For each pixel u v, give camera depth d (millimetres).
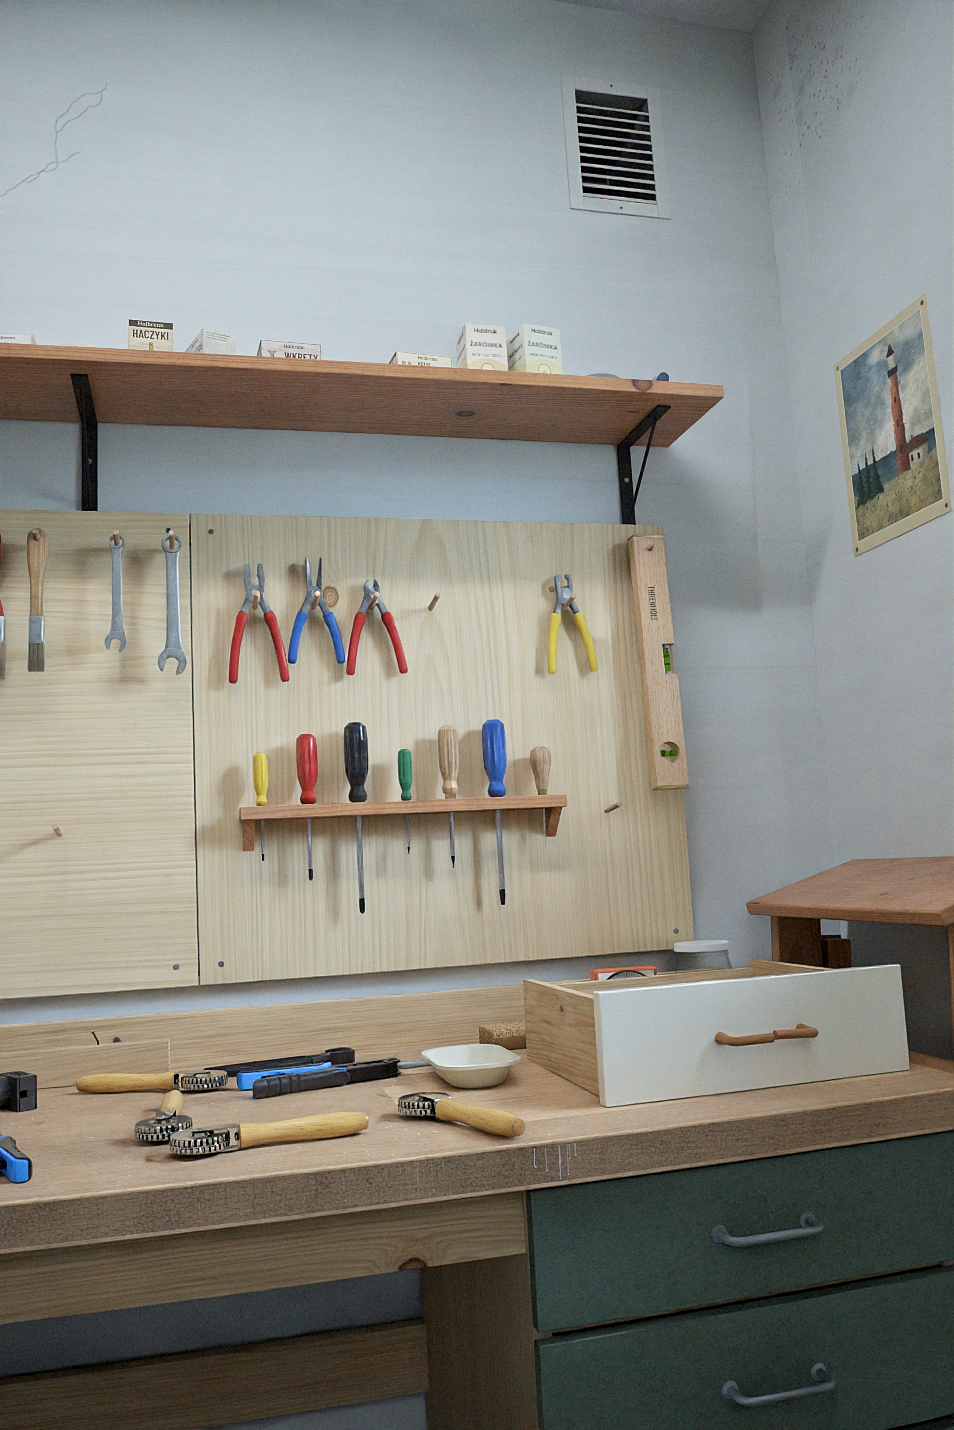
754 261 1953
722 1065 1182
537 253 1846
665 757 1752
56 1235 910
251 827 1548
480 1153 1007
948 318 1522
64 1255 949
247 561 1629
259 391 1548
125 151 1693
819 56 1809
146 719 1562
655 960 1726
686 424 1754
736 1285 1069
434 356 1621
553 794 1697
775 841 1806
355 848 1610
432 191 1814
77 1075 1418
